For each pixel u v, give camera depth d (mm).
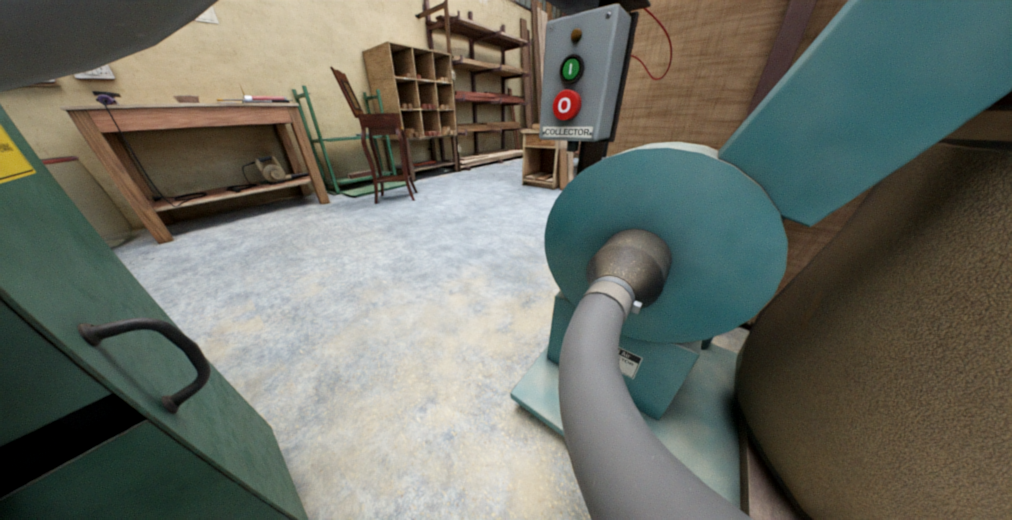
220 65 1945
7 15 72
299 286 1136
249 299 1054
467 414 624
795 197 261
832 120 225
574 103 377
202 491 245
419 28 3088
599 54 346
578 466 128
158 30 101
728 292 331
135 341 238
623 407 144
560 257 482
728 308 338
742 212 290
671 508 84
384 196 2517
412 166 3033
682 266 354
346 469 521
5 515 146
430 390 683
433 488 493
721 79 612
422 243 1518
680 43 627
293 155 2441
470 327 892
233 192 1927
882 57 195
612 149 844
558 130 425
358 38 2630
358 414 625
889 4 183
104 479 185
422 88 3073
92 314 198
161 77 1733
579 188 403
